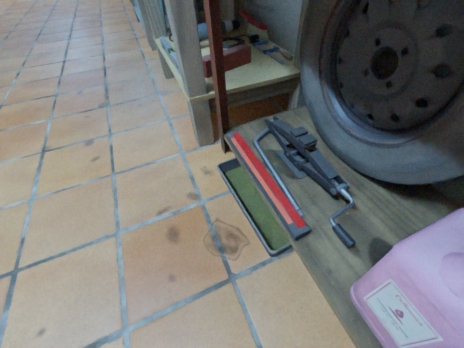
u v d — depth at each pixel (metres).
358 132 0.630
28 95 1.258
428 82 0.439
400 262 0.300
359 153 0.623
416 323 0.305
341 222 0.570
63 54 1.671
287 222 0.547
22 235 0.674
